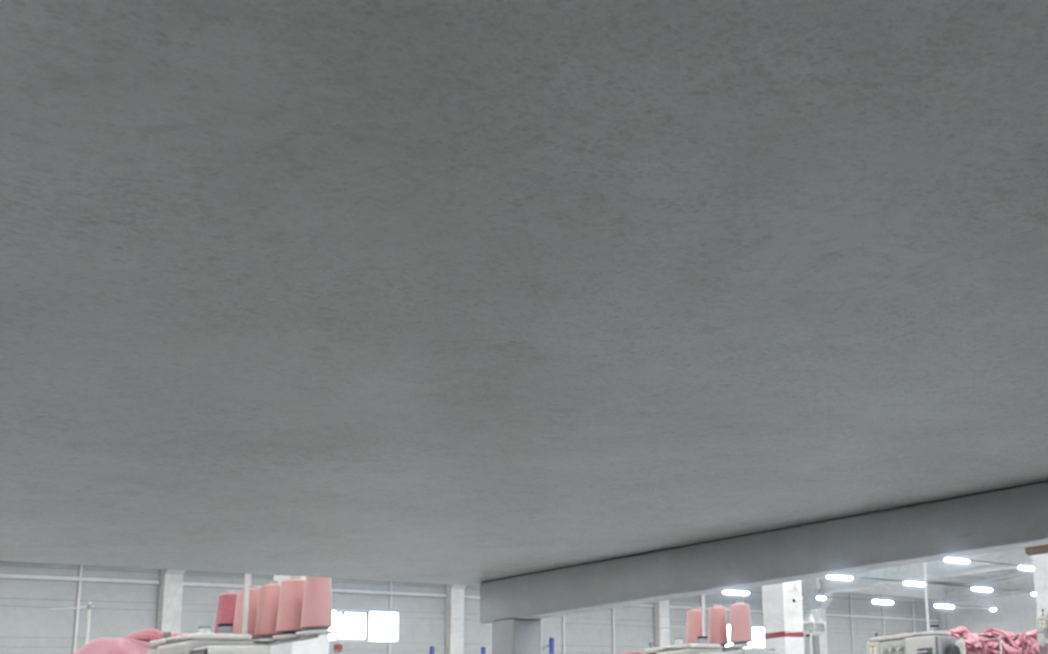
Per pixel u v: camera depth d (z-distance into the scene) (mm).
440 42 511
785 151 618
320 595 3903
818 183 656
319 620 3884
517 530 1606
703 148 611
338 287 764
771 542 1701
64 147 582
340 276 747
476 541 1670
